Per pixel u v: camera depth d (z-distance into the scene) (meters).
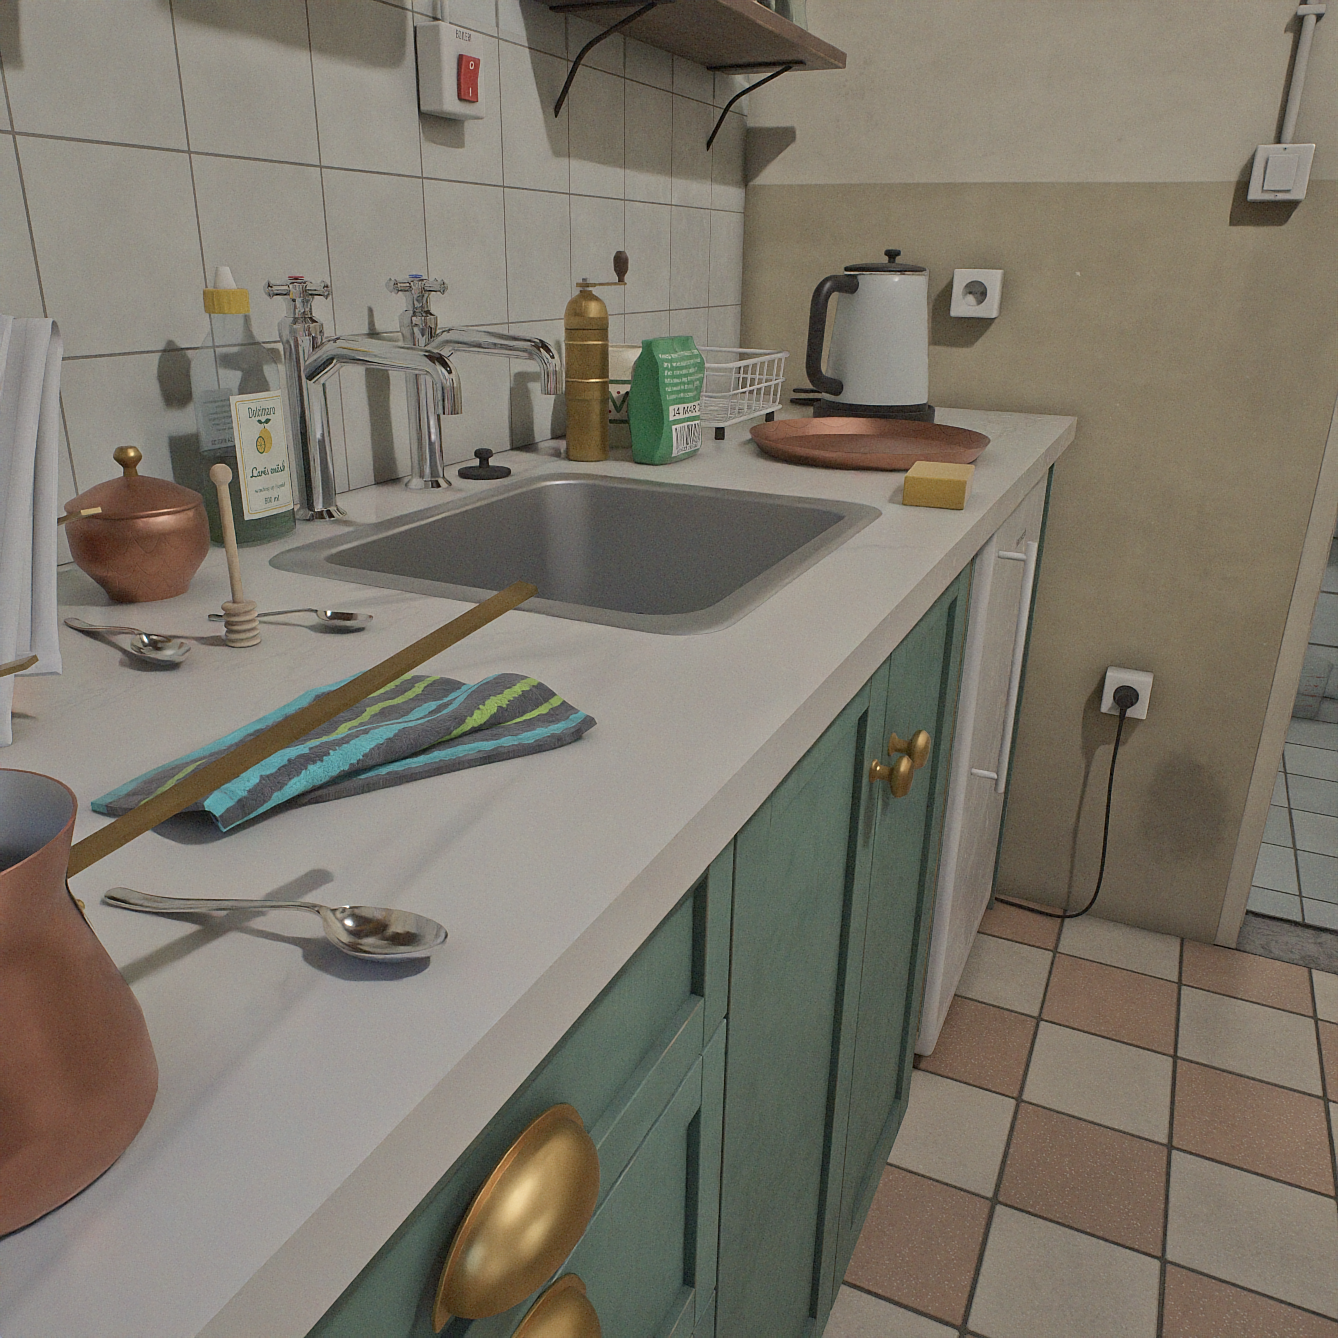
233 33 0.892
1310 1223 1.374
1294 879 2.145
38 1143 0.266
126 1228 0.270
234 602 0.662
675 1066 0.569
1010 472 1.260
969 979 1.830
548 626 0.713
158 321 0.873
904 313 1.533
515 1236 0.392
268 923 0.394
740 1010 0.659
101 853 0.297
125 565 0.721
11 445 0.563
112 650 0.658
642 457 1.269
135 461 0.736
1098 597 1.833
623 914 0.422
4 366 0.572
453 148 1.164
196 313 0.904
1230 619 1.756
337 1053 0.330
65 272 0.796
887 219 1.790
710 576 1.140
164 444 0.897
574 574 1.202
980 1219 1.372
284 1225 0.272
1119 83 1.595
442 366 0.872
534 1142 0.422
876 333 1.538
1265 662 1.754
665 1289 0.641
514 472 1.215
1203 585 1.757
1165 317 1.662
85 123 0.791
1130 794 1.912
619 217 1.504
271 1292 0.266
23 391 0.570
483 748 0.524
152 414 0.882
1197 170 1.587
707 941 0.583
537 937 0.388
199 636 0.684
